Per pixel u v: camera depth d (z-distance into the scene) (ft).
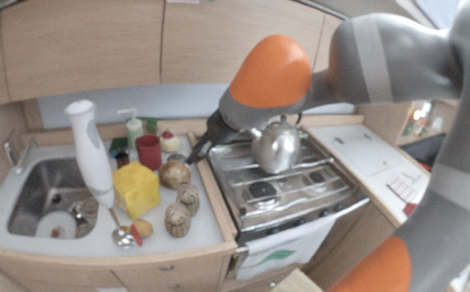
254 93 1.131
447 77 0.530
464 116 0.380
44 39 1.279
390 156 3.080
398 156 3.126
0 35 0.934
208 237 1.535
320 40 2.412
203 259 1.383
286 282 1.758
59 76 1.555
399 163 2.923
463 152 0.379
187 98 2.869
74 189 2.218
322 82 1.187
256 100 1.154
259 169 2.638
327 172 2.741
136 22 1.630
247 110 1.224
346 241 2.470
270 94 1.100
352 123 4.013
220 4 1.812
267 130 2.419
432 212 0.462
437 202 0.456
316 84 1.251
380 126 3.694
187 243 1.455
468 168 0.348
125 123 2.440
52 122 2.213
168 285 1.626
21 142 1.827
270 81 1.048
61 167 2.035
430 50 0.524
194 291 1.937
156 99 2.708
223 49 2.099
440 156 0.518
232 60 2.202
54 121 2.222
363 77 0.708
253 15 1.983
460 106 0.408
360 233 2.244
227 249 1.404
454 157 0.422
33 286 1.075
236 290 2.528
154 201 1.677
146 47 1.805
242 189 2.289
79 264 0.995
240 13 1.930
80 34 1.450
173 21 1.759
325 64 2.649
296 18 2.144
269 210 1.834
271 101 1.134
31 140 1.393
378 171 2.620
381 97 0.727
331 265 2.703
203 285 1.880
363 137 3.598
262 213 1.874
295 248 1.836
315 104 1.281
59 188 2.126
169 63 1.982
